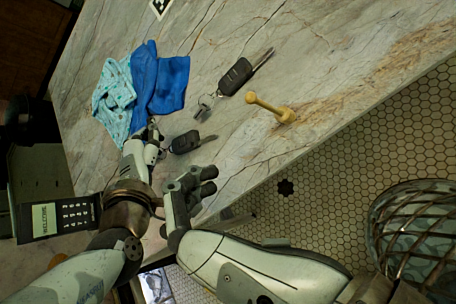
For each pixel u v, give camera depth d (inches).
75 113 27.55
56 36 100.10
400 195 27.71
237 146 13.89
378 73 9.77
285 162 12.10
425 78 32.44
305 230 41.58
